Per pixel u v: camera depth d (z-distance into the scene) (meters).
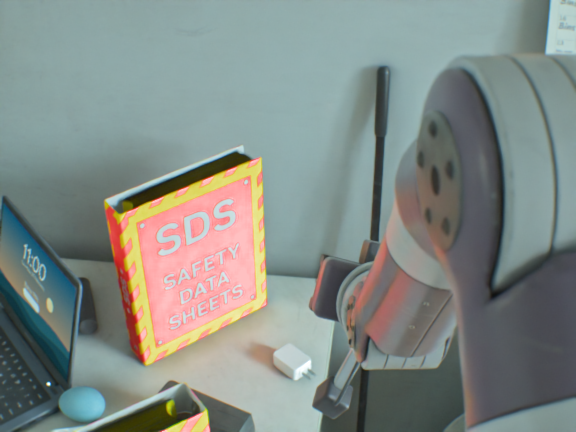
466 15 1.202
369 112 1.328
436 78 0.293
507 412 0.268
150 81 1.343
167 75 1.332
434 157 0.288
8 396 1.243
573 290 0.255
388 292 0.453
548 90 0.257
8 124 1.429
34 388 1.260
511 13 1.188
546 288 0.258
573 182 0.250
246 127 1.375
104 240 1.564
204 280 1.322
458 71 0.274
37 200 1.527
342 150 1.378
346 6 1.221
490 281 0.273
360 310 0.518
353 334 0.536
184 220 1.232
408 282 0.422
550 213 0.251
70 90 1.371
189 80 1.333
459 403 1.712
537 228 0.253
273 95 1.332
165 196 1.187
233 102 1.349
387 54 1.261
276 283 1.507
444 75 0.283
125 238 1.174
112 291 1.488
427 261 0.387
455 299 0.295
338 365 1.685
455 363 1.641
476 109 0.257
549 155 0.249
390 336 0.493
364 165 1.390
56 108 1.396
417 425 1.770
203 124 1.381
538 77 0.261
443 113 0.277
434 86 0.291
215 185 1.239
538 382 0.260
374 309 0.487
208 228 1.273
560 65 0.270
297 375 1.300
